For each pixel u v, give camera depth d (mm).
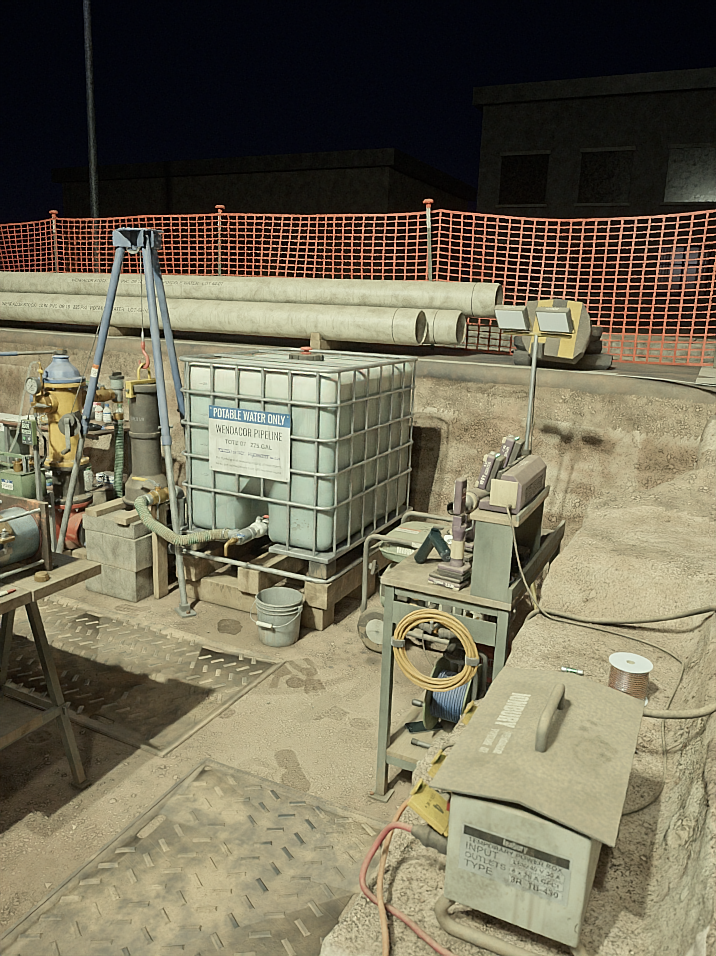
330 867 2335
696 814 1215
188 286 7050
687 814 1242
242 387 3912
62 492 4731
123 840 2414
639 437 4711
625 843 1283
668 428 4618
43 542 2401
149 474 4413
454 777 1012
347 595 4481
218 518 4158
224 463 4028
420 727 2766
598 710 1182
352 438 3940
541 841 956
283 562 4306
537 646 2019
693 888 1031
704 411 4546
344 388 3820
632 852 1262
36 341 6983
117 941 2033
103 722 3084
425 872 1201
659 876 1190
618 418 4778
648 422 4682
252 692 3364
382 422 4322
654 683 1840
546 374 4969
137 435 4345
